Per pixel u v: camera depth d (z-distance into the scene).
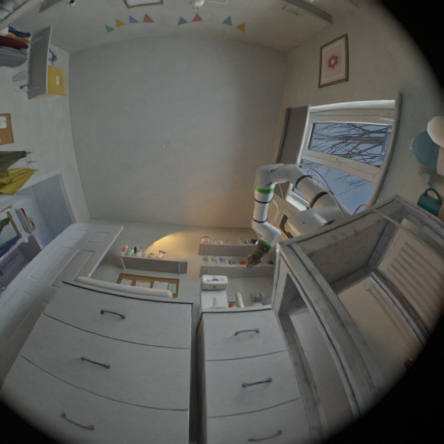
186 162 1.833
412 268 0.233
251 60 1.269
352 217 0.258
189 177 1.921
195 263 1.579
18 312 0.627
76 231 1.708
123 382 0.338
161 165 1.854
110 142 1.718
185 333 0.568
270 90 1.410
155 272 1.428
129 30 1.002
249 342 0.552
